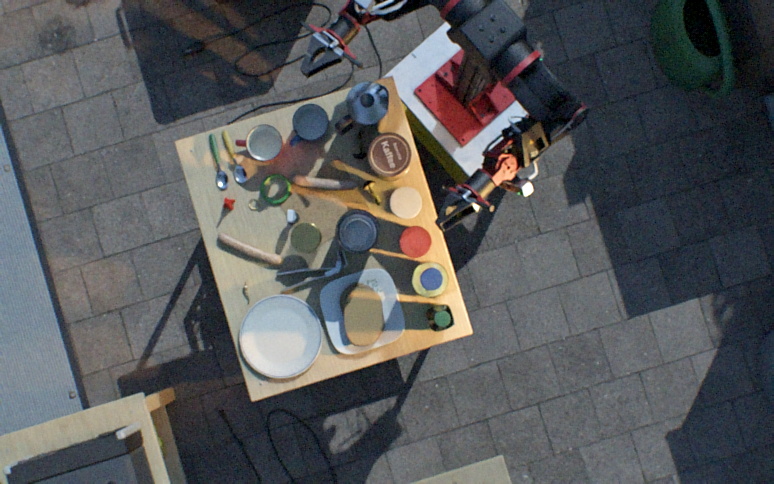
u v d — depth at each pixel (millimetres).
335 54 2498
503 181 2582
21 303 3530
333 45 2495
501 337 3533
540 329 3535
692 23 3581
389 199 2808
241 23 3584
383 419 3518
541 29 3586
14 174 3552
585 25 3587
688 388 3527
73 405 3514
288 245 2801
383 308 2787
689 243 3551
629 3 3592
